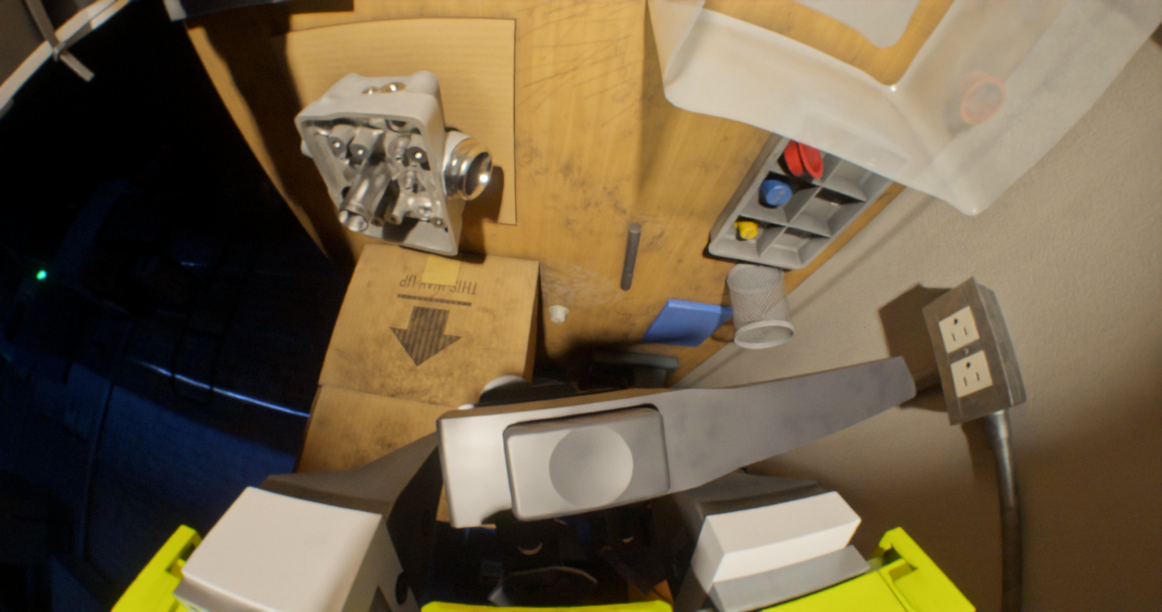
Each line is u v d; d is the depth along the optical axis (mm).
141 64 675
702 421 84
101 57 527
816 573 62
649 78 257
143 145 1056
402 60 234
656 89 266
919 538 241
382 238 342
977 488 197
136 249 984
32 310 707
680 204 387
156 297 1188
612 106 284
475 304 460
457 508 70
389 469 85
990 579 151
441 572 1271
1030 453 156
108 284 888
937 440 255
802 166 270
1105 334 106
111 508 848
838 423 90
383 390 394
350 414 371
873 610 50
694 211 395
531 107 288
